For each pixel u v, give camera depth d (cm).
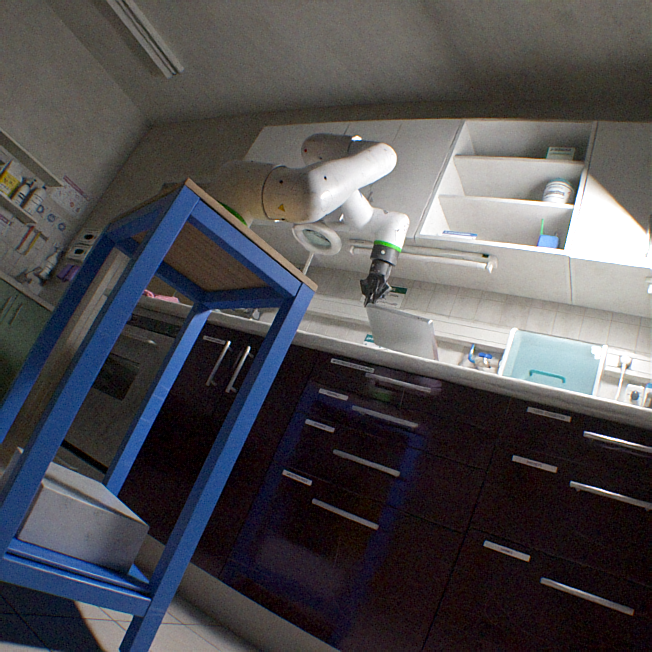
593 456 112.5
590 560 102.4
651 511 101.6
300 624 121.6
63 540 82.4
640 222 162.0
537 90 250.5
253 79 331.3
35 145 347.7
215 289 135.4
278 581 129.5
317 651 122.2
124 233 113.2
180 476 158.9
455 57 254.1
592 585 99.9
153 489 160.9
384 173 142.3
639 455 108.1
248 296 121.2
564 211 181.9
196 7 287.9
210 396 169.4
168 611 126.4
